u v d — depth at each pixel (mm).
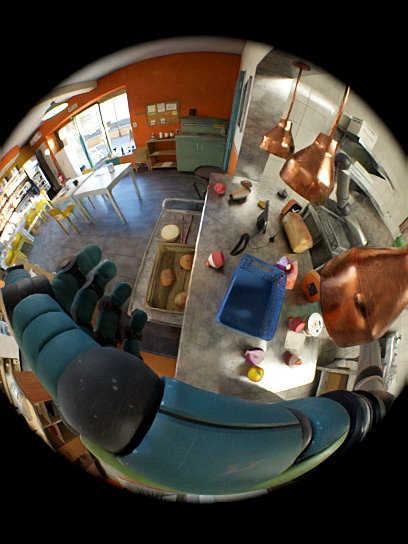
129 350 74
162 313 660
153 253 796
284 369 409
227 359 436
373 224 501
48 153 1180
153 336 1307
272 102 289
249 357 397
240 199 789
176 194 2220
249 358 396
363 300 81
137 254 1693
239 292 539
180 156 2149
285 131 302
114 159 2362
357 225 367
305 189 247
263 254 627
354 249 116
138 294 691
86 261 54
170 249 780
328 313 135
